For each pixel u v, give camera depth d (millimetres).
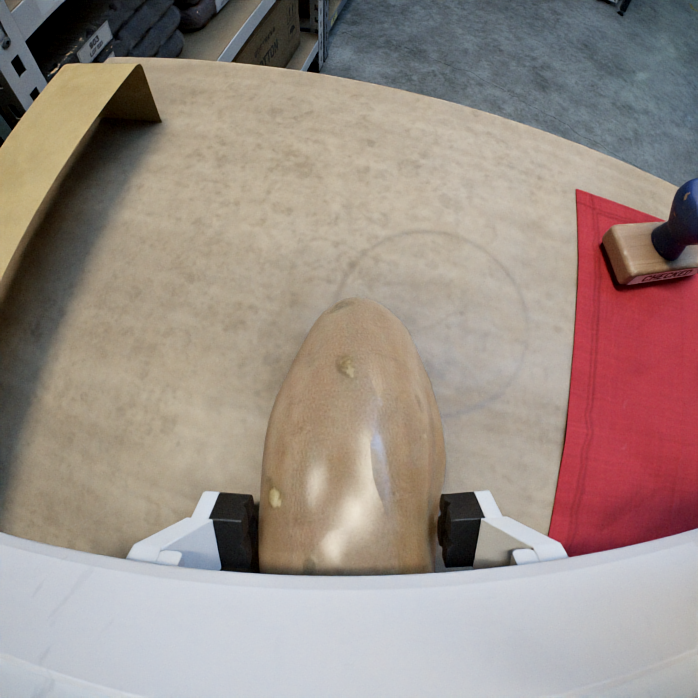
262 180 216
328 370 142
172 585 85
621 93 1481
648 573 81
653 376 193
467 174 221
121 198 212
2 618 64
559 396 189
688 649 58
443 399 188
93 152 221
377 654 70
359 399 135
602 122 1415
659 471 178
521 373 192
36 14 313
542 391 190
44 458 173
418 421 139
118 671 60
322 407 136
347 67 1425
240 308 196
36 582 77
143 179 215
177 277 200
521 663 65
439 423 153
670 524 171
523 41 1532
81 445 176
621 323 200
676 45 1675
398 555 121
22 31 308
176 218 209
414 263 205
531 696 58
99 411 181
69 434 177
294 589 87
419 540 128
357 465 128
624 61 1558
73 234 205
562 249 211
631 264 188
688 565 80
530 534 114
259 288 199
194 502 172
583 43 1569
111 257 202
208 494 136
